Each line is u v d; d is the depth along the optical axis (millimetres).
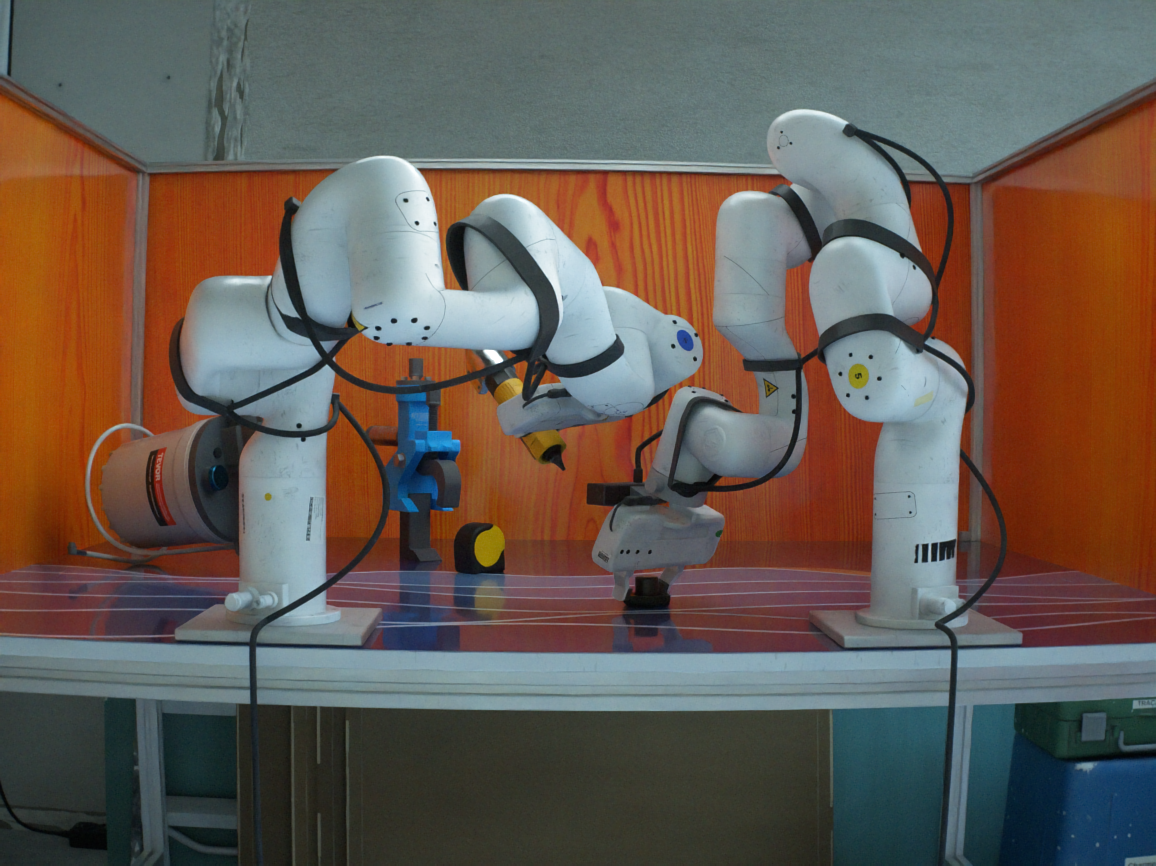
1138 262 1946
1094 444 2128
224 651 1450
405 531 2334
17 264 2018
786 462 1665
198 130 3384
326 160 2668
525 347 1353
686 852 2895
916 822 3032
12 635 1446
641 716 2941
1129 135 1959
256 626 1434
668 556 1794
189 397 1467
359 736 2890
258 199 2686
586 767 2913
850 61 3434
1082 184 2161
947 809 1441
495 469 2711
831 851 2915
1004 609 1763
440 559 2317
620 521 1717
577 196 2702
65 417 2271
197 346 1399
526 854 2870
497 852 2867
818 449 2726
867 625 1553
